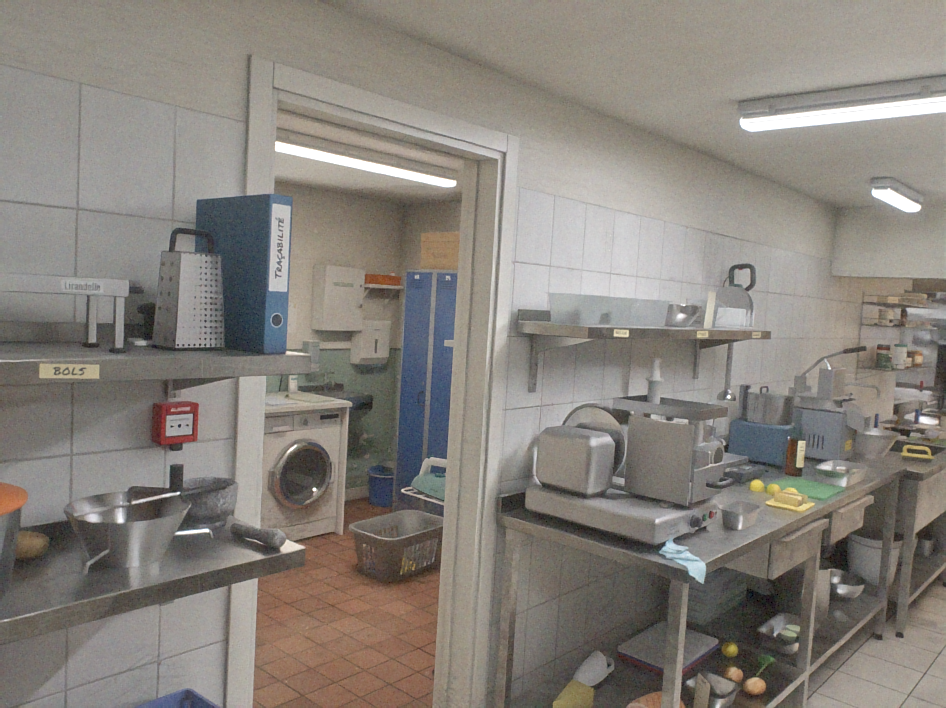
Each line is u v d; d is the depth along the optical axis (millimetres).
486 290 2531
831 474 3367
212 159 1763
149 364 1335
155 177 1670
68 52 1520
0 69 1437
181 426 1720
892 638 4000
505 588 2622
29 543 1418
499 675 2644
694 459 2637
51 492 1571
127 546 1409
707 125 2979
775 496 2970
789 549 2762
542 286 2724
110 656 1692
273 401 4855
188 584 1416
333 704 3039
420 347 5398
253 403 1884
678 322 3060
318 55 1949
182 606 1809
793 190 4373
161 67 1658
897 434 4315
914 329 6704
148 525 1406
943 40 1952
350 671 3311
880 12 1799
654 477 2481
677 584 2197
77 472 1605
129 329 1628
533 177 2631
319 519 5072
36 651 1577
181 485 1474
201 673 1862
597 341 3018
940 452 4613
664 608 3500
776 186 4188
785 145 3245
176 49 1679
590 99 2704
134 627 1727
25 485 1533
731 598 3683
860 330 5521
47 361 1213
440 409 5275
